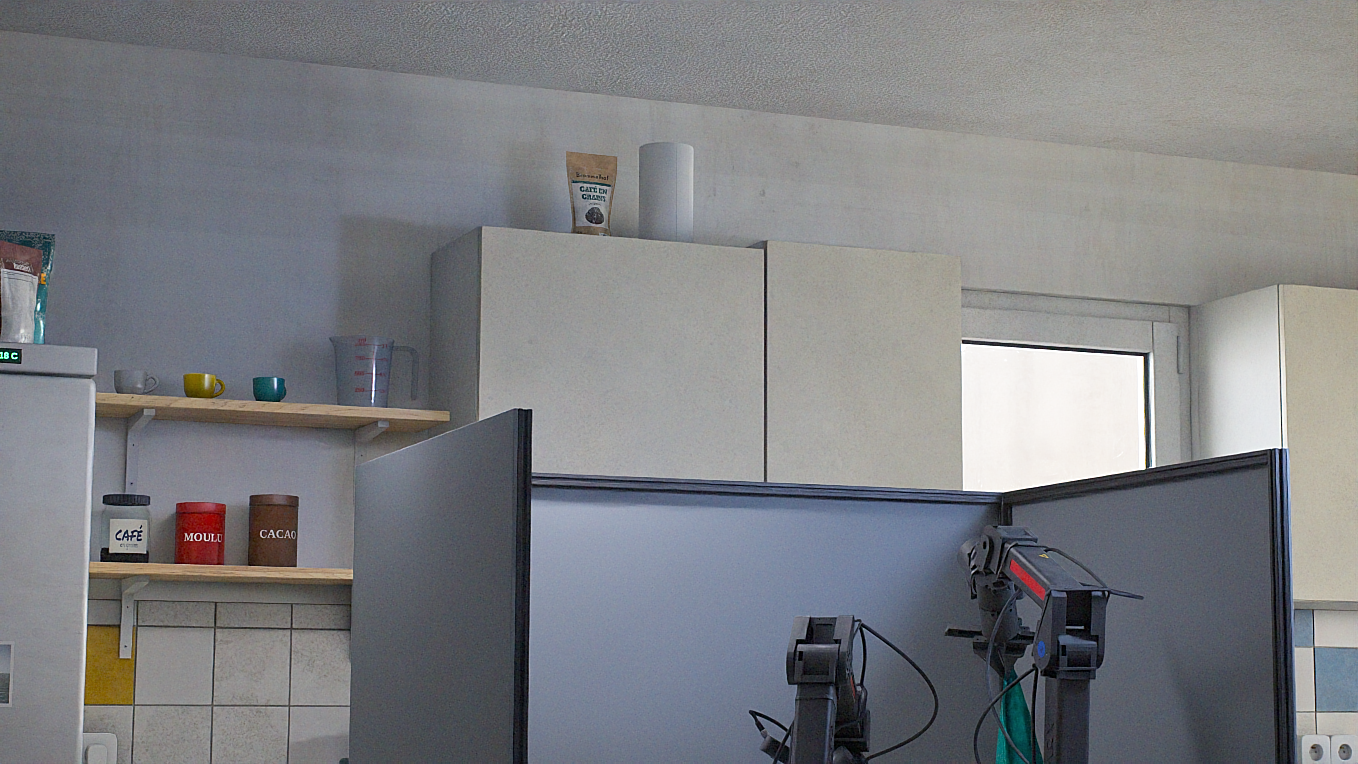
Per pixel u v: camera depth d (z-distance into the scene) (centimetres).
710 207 528.5
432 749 346.1
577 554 409.1
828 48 484.5
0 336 418.1
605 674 408.4
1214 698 376.3
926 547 433.2
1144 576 396.6
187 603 474.4
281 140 493.6
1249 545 369.9
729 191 530.7
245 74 492.4
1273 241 584.5
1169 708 387.7
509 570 317.1
